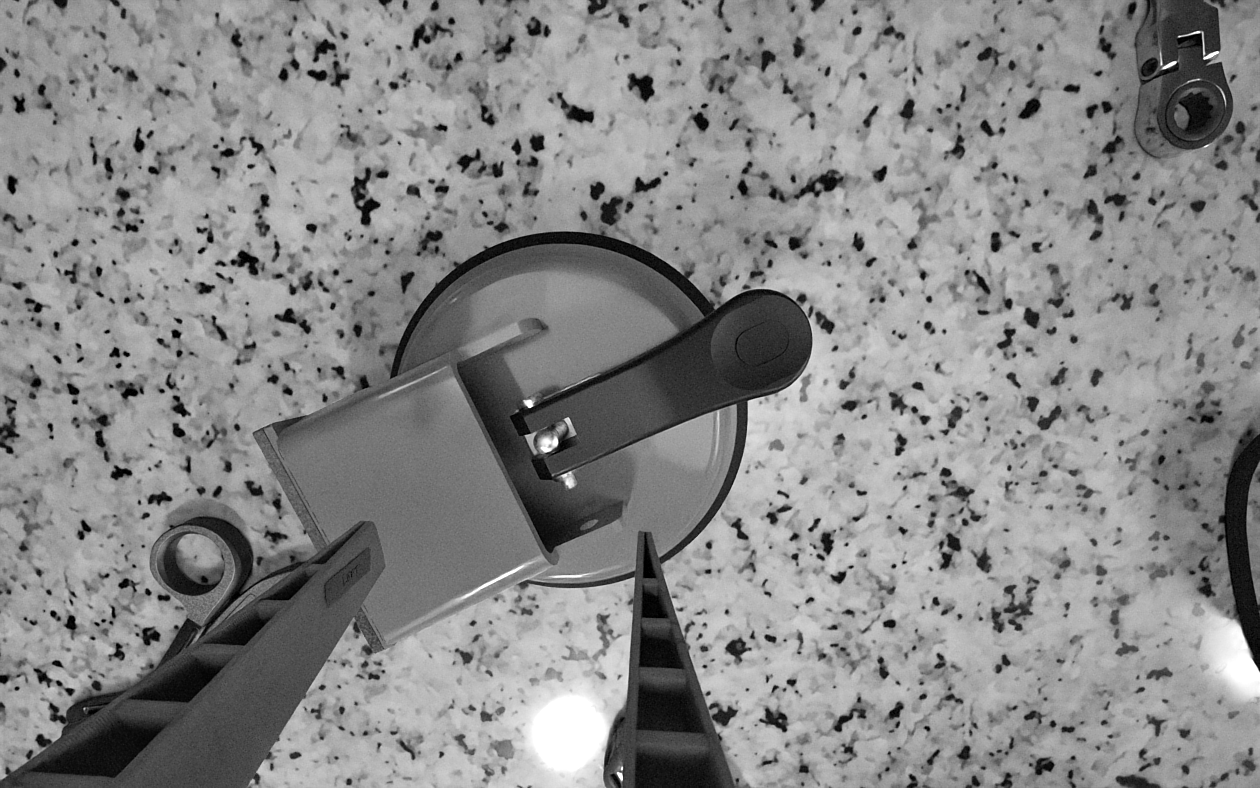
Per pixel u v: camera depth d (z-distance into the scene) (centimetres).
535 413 17.9
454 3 21.9
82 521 25.5
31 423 24.8
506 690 26.3
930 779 26.5
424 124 22.6
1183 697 25.6
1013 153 22.2
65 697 26.8
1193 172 22.2
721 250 23.1
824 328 23.4
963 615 25.2
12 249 23.7
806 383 23.8
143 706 8.7
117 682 26.7
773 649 25.7
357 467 17.6
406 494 17.6
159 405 24.6
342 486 17.7
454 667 26.2
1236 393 23.5
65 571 25.9
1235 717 25.7
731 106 22.2
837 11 21.6
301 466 17.6
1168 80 20.8
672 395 17.9
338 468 17.6
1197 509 24.3
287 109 22.6
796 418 24.0
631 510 21.4
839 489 24.5
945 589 25.1
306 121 22.6
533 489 21.3
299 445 17.5
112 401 24.6
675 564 25.2
